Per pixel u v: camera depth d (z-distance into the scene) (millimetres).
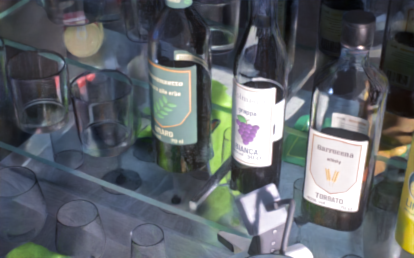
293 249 716
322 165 871
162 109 949
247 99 883
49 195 1449
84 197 1404
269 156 930
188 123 955
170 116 950
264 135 909
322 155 863
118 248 1413
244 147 925
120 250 1409
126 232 1392
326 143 851
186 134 964
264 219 692
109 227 1409
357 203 888
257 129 903
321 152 861
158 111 956
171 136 968
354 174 862
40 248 1132
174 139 969
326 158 863
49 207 1469
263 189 697
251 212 689
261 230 688
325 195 893
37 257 1118
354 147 841
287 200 660
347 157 851
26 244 1142
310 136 862
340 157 854
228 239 892
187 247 1330
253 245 712
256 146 918
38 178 1447
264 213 693
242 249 866
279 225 699
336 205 894
